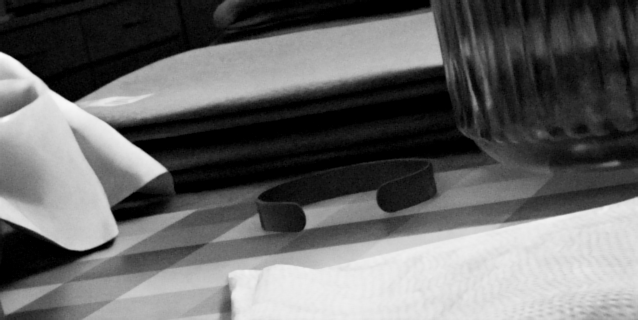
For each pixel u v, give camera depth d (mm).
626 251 406
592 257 404
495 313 352
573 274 391
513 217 513
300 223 561
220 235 593
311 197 613
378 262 481
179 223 638
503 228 492
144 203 714
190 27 5778
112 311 505
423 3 1094
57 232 612
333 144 691
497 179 583
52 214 614
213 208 655
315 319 415
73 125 660
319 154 699
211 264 544
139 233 635
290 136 705
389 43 836
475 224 515
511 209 526
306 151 698
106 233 617
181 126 711
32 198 613
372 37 870
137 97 781
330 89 677
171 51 5530
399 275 448
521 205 529
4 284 590
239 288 462
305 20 1054
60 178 614
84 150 663
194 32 5800
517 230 483
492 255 438
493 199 549
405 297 420
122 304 512
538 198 534
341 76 682
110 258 595
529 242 438
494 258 431
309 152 704
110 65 5158
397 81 667
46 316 519
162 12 5511
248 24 1010
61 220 614
